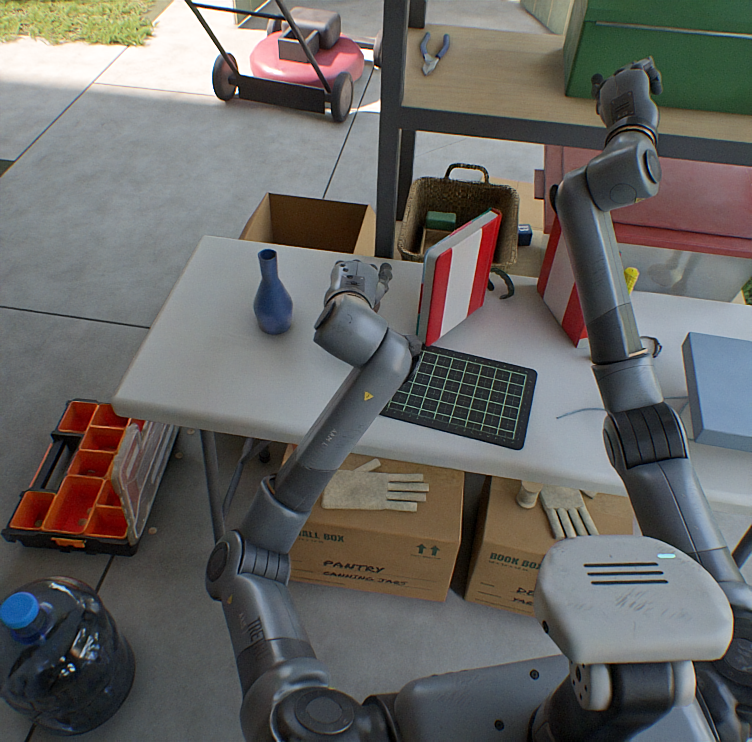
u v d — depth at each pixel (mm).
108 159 2931
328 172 2900
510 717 611
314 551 1537
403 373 831
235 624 782
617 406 879
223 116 3202
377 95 3375
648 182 832
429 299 1109
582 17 1089
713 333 1233
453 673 649
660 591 456
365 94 3380
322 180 2858
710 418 960
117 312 2296
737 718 639
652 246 1267
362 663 1544
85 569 1680
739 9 1037
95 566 1686
